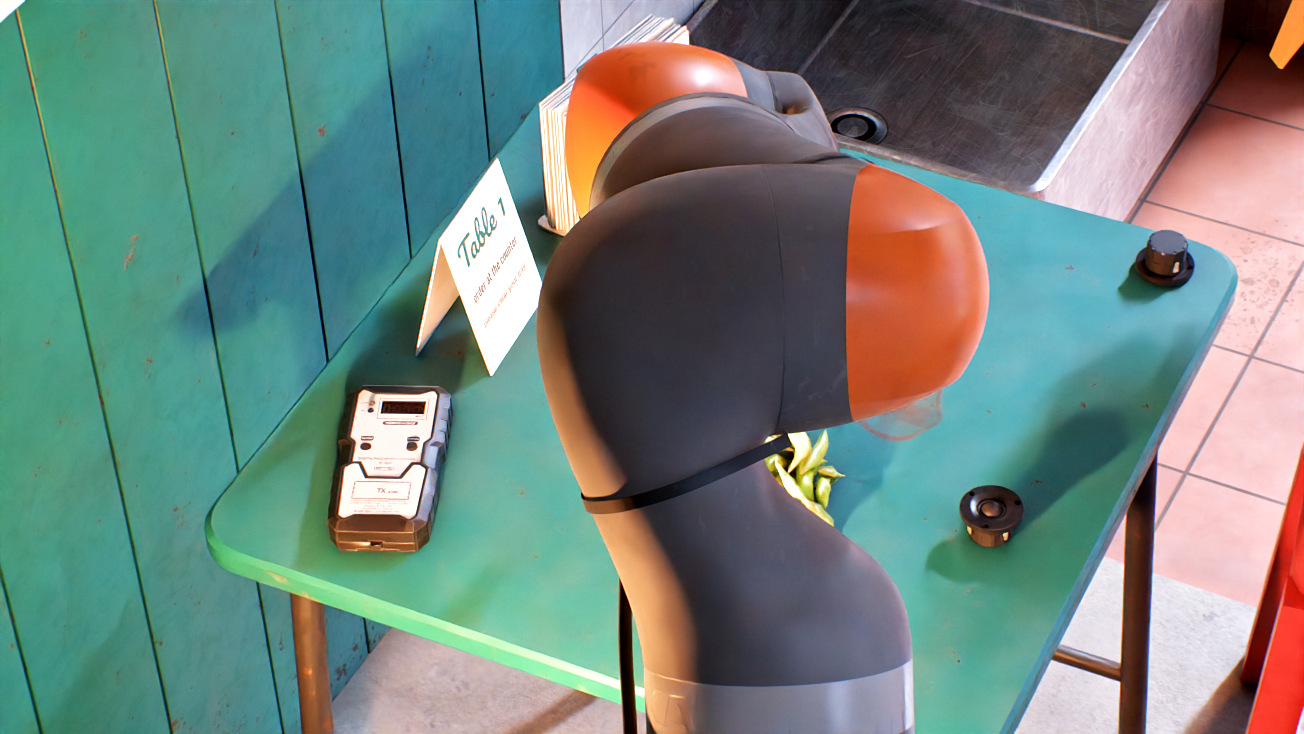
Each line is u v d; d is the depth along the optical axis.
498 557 2.182
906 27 3.720
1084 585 2.158
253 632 2.840
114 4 2.325
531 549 2.187
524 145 2.523
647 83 1.847
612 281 1.482
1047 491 2.213
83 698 2.597
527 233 2.441
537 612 2.142
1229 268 2.384
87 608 2.557
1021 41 3.693
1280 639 2.560
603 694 2.106
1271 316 3.413
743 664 1.495
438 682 3.057
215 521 2.217
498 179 2.312
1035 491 2.214
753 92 1.884
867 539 2.184
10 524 2.412
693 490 1.490
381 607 2.155
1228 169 3.602
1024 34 3.702
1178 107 3.523
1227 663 3.044
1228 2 3.753
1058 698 3.017
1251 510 3.196
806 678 1.494
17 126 2.259
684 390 1.481
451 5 2.820
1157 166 3.519
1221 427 3.288
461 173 2.943
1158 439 2.260
